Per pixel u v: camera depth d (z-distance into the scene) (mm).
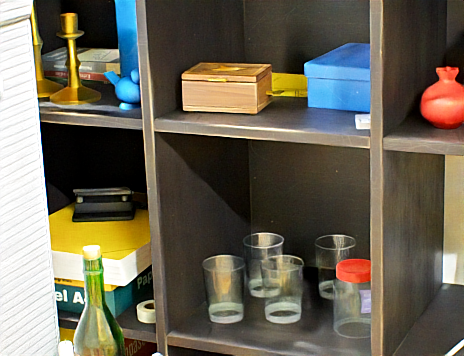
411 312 1875
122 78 1851
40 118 1860
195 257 1962
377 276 1703
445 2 1892
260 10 2037
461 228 2026
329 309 1961
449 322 1896
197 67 1829
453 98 1635
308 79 1805
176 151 1860
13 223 1778
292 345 1835
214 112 1808
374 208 1673
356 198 2071
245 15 2051
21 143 1778
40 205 1842
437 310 1942
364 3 1958
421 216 1877
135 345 2110
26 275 1824
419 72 1785
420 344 1822
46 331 1894
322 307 1970
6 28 1716
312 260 2143
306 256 2146
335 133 1667
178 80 1844
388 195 1691
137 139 2216
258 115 1780
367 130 1676
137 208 2145
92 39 2190
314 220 2117
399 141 1629
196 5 1878
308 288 2050
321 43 2010
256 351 1828
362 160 2045
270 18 2034
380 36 1593
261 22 2043
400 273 1791
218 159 2011
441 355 1783
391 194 1705
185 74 1790
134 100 1833
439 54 1888
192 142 1911
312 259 2143
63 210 2149
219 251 2051
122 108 1852
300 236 2139
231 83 1771
